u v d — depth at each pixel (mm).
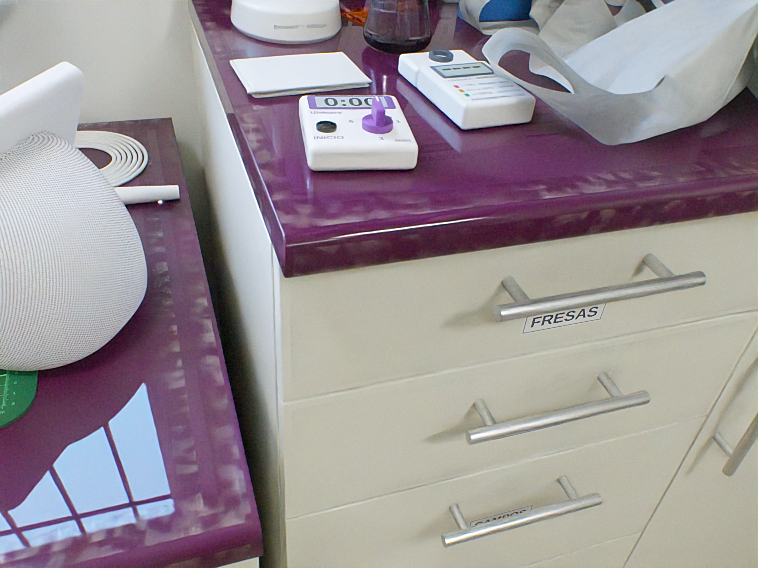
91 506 402
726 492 859
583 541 810
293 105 514
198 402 472
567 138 502
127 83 797
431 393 538
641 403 578
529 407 595
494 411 582
